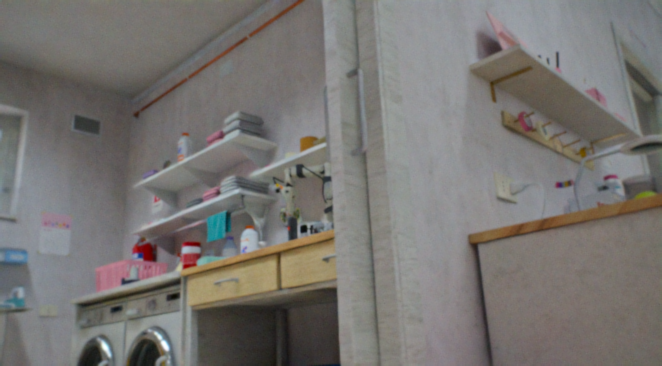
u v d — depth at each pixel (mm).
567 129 2215
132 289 2947
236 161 3503
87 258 4255
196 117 4026
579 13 2746
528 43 2135
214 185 3655
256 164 3408
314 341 2793
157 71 4441
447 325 1300
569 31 2554
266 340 2884
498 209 1625
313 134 3083
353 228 1235
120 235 4487
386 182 1258
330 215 2108
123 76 4488
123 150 4686
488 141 1686
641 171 2862
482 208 1557
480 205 1553
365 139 1273
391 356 1163
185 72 4268
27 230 3999
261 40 3613
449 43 1657
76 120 4437
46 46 4017
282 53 3424
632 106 3007
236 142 3201
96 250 4319
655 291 1144
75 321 3414
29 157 4130
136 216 4413
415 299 1217
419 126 1424
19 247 3934
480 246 1443
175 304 2685
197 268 2518
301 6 3374
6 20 3698
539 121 1880
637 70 3559
